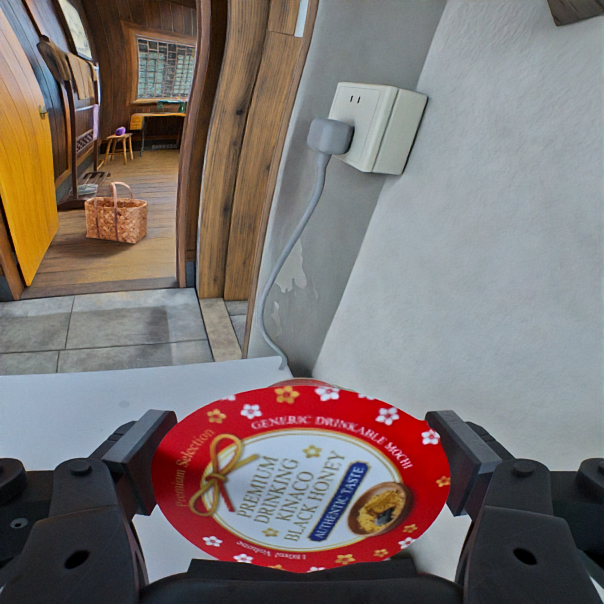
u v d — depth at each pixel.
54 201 2.050
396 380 0.309
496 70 0.154
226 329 1.662
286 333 0.573
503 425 0.198
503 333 0.199
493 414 0.207
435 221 0.242
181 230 1.621
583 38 0.119
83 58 2.746
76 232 2.239
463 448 0.075
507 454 0.074
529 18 0.135
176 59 3.546
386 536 0.074
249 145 1.235
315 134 0.255
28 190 1.514
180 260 1.750
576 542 0.052
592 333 0.142
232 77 1.008
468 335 0.227
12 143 1.245
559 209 0.150
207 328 1.647
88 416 0.346
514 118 0.156
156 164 3.878
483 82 0.165
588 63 0.118
